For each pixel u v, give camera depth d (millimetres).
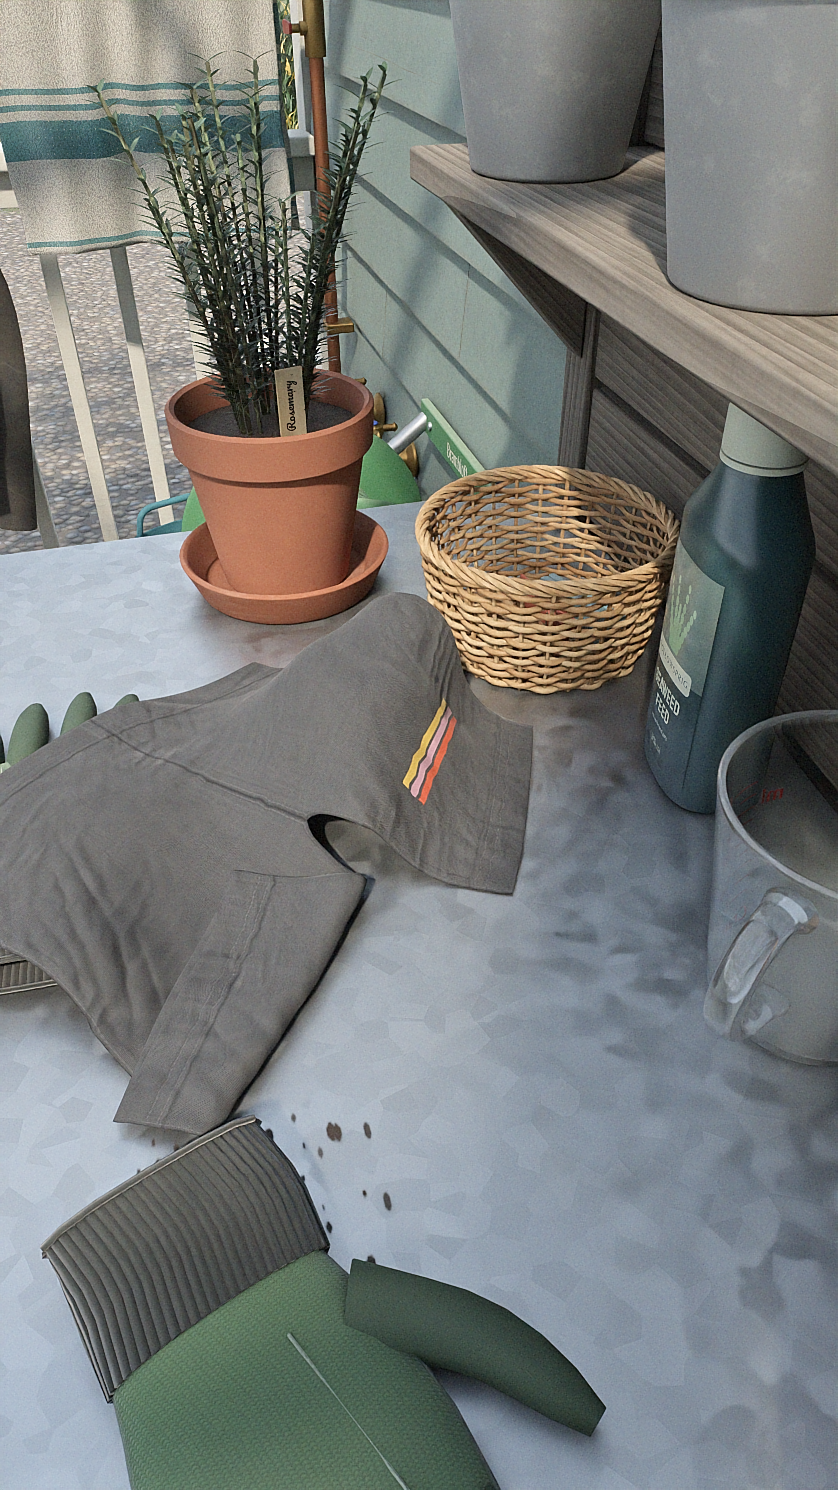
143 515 1874
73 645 670
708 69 330
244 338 604
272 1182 357
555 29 505
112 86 1552
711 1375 331
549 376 968
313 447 612
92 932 442
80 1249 338
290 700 519
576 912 487
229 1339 315
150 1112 395
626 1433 318
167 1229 340
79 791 513
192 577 683
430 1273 356
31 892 458
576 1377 314
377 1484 288
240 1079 402
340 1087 414
